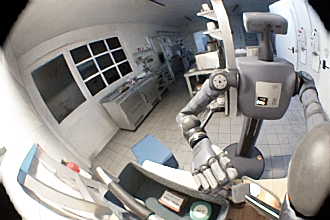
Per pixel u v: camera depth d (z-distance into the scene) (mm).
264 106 336
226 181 139
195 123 318
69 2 432
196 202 252
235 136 1359
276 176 638
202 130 286
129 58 2918
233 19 4159
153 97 2803
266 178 703
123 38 2517
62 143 1318
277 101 288
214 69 1352
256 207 54
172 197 294
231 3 2149
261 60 285
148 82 2616
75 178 470
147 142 1470
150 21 3248
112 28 2114
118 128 2714
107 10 1314
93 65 7484
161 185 371
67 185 388
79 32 1361
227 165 154
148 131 2201
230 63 1164
